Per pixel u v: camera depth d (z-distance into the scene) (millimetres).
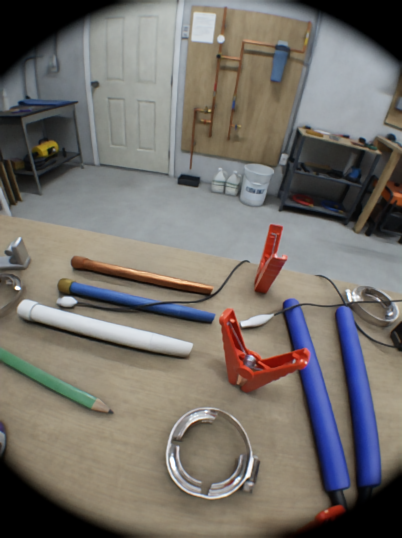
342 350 310
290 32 1871
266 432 235
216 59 2125
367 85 2031
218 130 2553
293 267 1922
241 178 2703
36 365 255
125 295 326
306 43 1844
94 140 2826
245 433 217
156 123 2618
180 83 2324
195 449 217
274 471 208
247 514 179
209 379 272
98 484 184
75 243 422
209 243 2035
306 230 2392
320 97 2194
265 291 379
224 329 223
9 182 2051
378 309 385
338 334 339
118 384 255
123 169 3028
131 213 2251
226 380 273
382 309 386
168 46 2115
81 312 317
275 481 202
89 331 278
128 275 362
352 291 412
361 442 216
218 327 326
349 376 275
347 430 240
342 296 399
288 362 224
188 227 2182
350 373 276
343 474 189
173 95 2396
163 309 321
